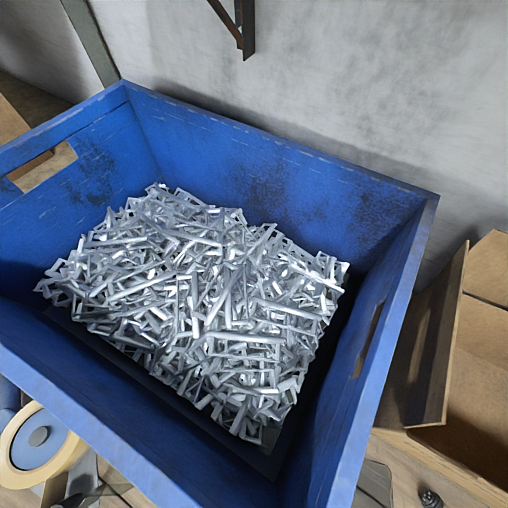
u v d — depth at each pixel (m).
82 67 0.587
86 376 0.294
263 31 0.345
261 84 0.400
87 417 0.207
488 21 0.249
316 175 0.395
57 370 0.255
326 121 0.392
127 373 0.468
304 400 0.449
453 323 0.263
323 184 0.401
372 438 0.434
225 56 0.396
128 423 0.239
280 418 0.339
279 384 0.362
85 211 0.504
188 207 0.535
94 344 0.493
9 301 0.434
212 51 0.401
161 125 0.492
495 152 0.317
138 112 0.498
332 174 0.379
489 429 0.442
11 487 0.362
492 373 0.485
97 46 0.480
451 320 0.271
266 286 0.444
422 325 0.373
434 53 0.280
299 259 0.489
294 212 0.488
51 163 0.573
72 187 0.462
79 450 0.393
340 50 0.317
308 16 0.309
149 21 0.419
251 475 0.348
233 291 0.433
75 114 0.417
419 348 0.343
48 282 0.447
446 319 0.285
